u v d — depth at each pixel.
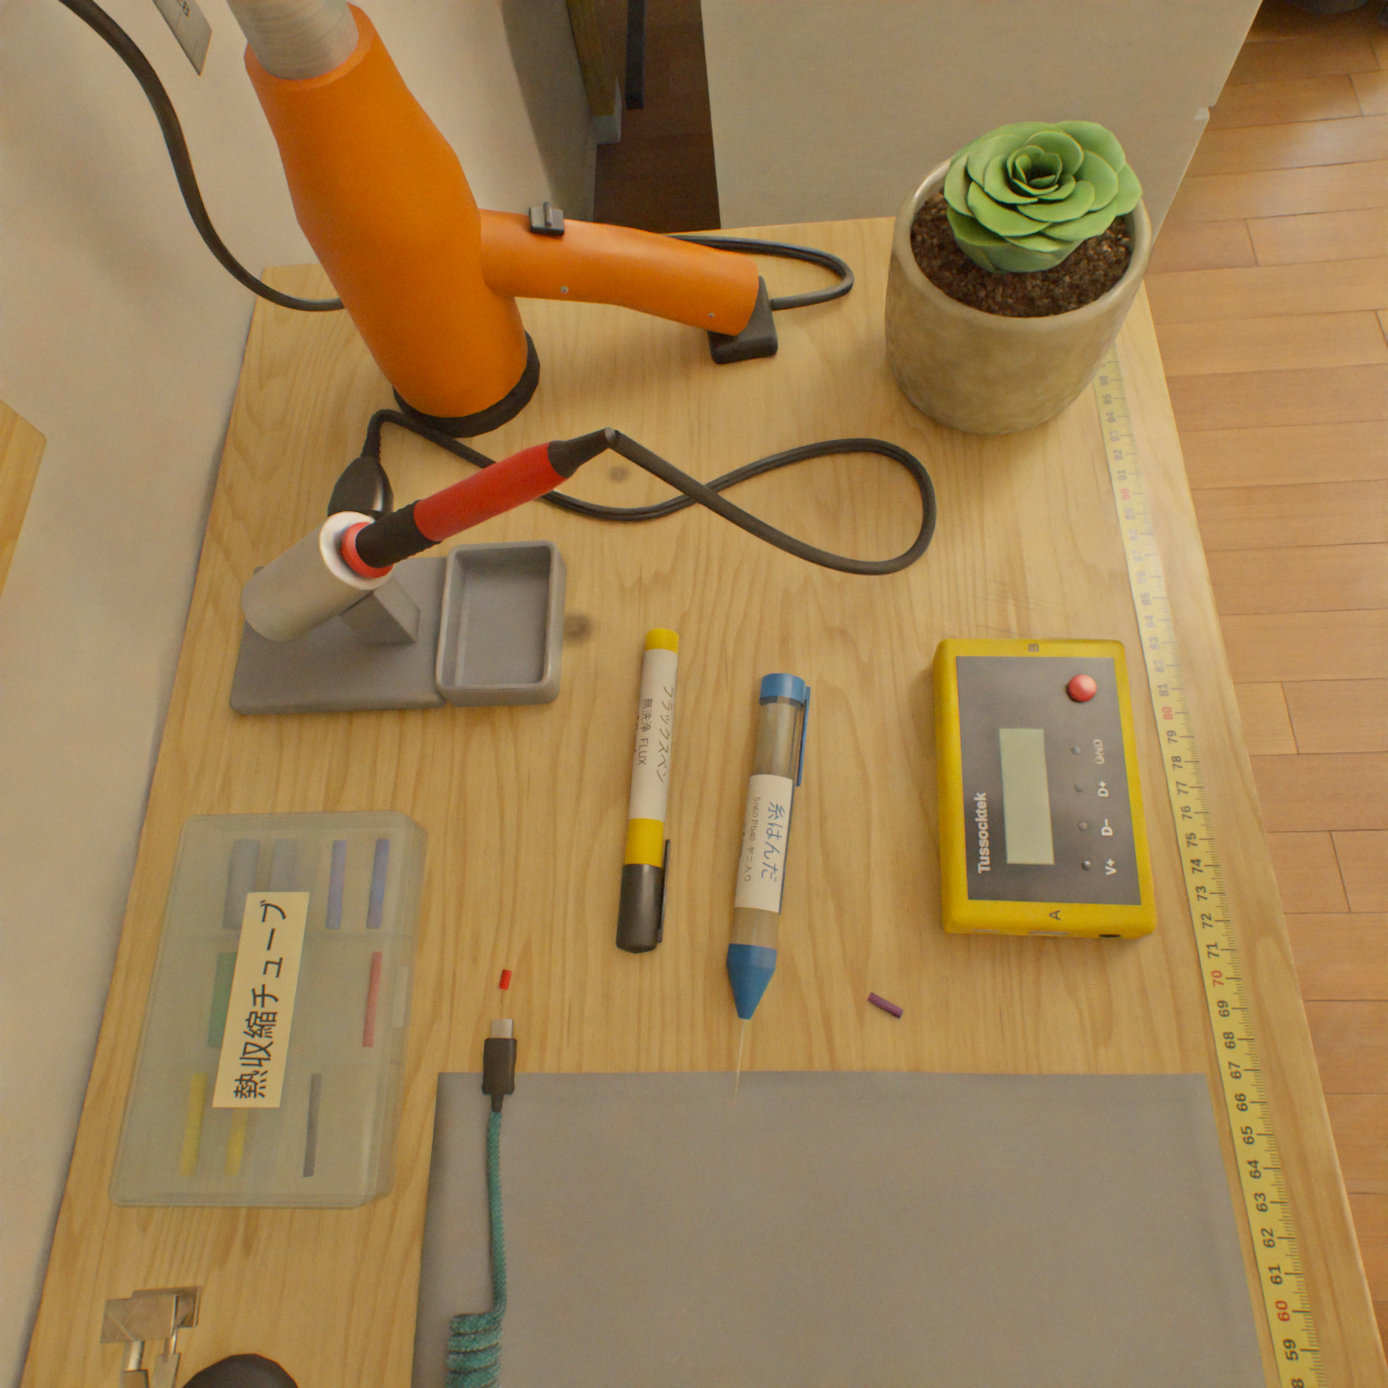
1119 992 0.337
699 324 0.432
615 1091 0.340
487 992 0.358
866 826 0.367
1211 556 1.191
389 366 0.414
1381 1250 0.916
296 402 0.469
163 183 0.433
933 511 0.407
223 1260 0.334
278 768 0.399
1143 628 0.385
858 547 0.411
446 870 0.377
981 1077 0.330
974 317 0.350
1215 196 1.395
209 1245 0.336
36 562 0.350
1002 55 0.922
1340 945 1.016
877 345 0.448
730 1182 0.326
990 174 0.337
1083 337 0.355
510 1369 0.312
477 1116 0.341
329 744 0.401
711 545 0.418
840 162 1.032
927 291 0.357
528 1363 0.312
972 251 0.353
